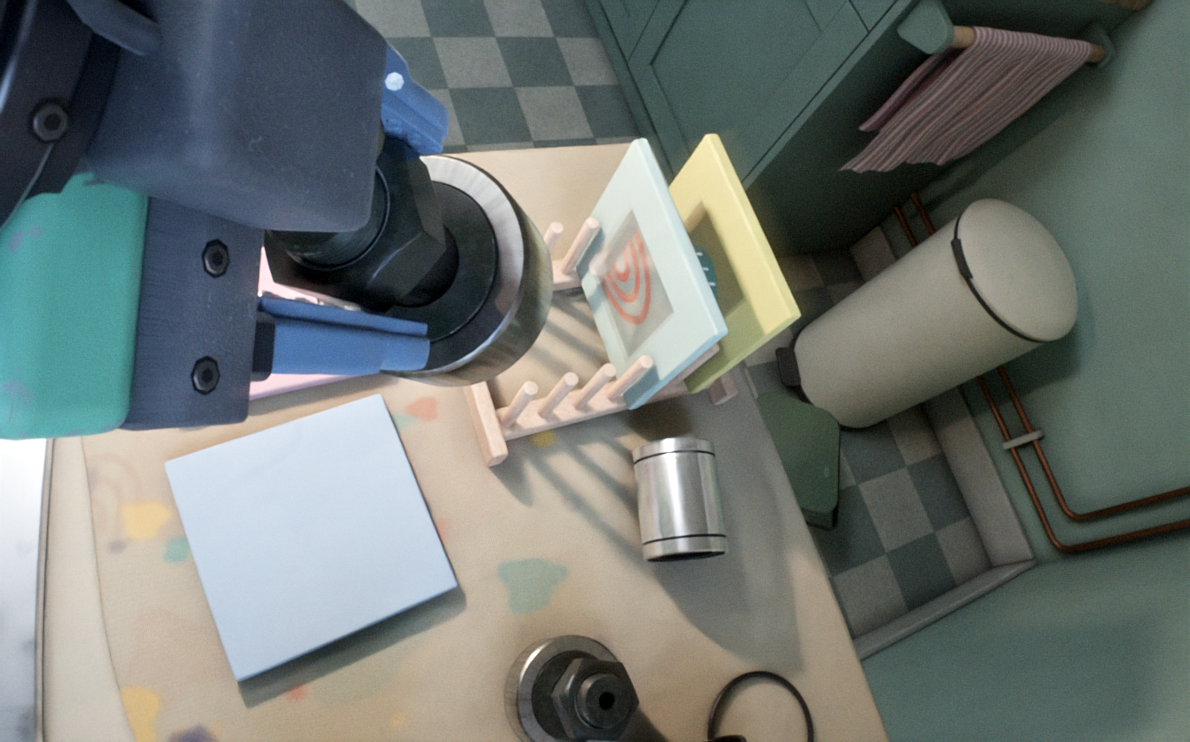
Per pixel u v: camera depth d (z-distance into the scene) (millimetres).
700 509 400
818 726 428
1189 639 748
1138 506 1285
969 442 1646
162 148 60
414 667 367
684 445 413
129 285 71
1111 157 1242
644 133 1760
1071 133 1303
